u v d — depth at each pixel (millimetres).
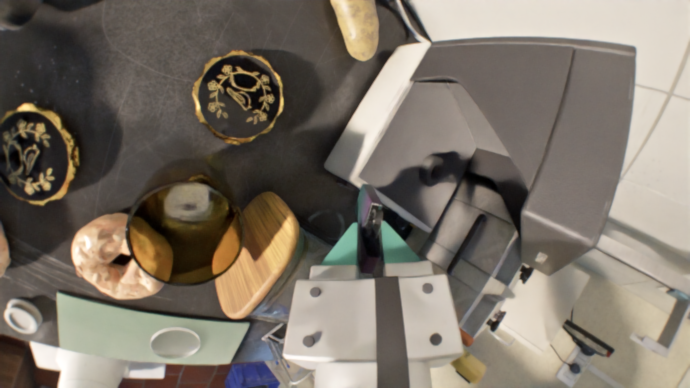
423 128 238
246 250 178
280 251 152
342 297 113
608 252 227
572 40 97
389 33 233
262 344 314
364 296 112
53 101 86
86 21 80
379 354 83
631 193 221
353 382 77
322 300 113
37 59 66
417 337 92
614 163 72
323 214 285
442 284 110
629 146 170
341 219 307
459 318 290
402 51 224
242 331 275
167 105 145
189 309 221
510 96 124
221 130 169
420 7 222
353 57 222
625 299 496
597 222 73
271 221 177
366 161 210
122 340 173
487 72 142
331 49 205
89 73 98
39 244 103
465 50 163
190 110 158
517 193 270
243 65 157
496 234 297
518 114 118
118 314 165
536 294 553
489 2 163
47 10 56
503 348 778
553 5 120
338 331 100
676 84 73
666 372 260
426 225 328
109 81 110
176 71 139
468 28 213
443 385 874
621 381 383
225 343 265
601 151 78
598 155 79
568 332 489
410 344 90
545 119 104
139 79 124
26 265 96
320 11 181
